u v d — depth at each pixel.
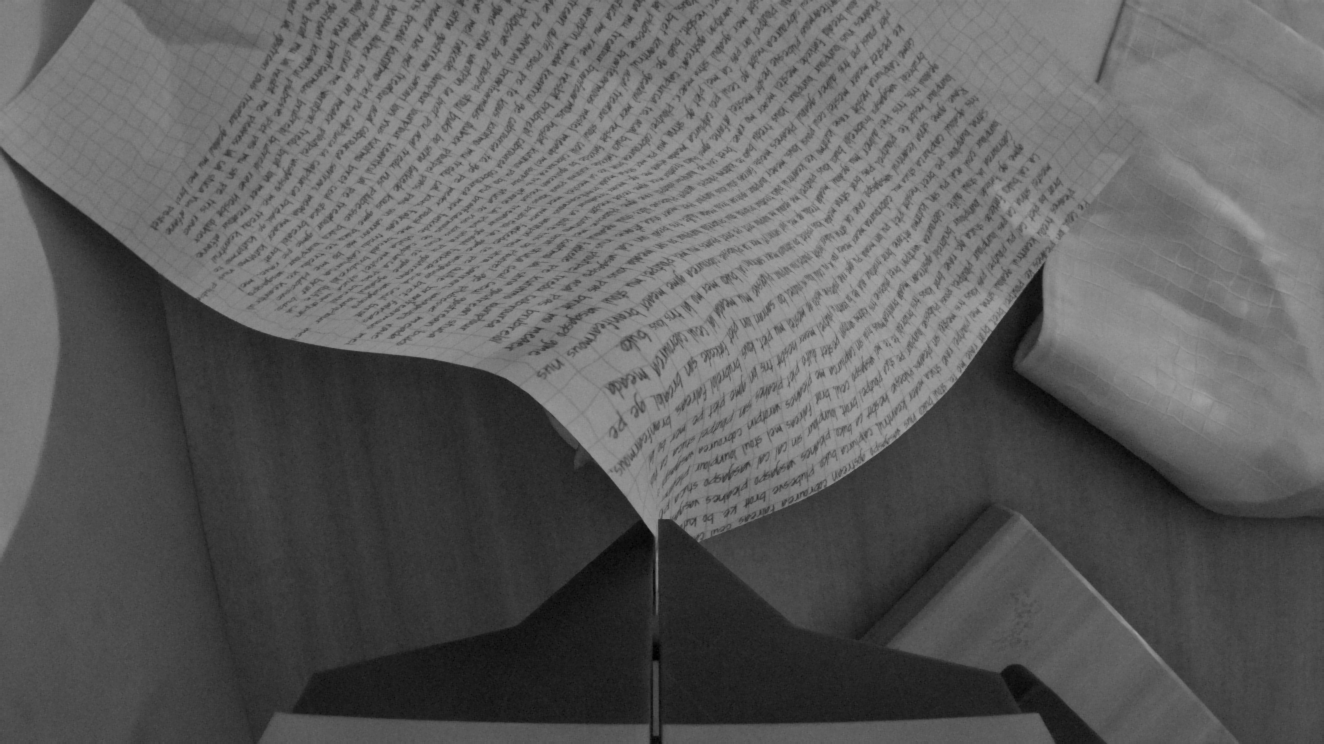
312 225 0.185
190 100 0.191
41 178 0.183
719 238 0.155
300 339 0.144
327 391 0.210
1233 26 0.197
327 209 0.187
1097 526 0.210
